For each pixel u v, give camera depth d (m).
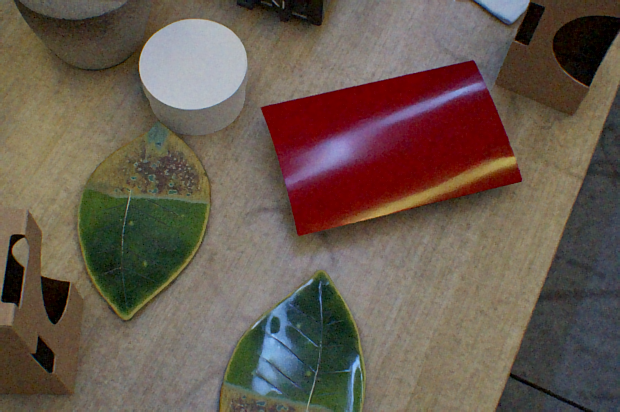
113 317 0.858
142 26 0.940
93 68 0.966
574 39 0.977
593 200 1.765
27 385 0.791
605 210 1.756
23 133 0.942
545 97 0.964
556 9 0.844
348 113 0.914
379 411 0.827
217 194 0.918
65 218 0.901
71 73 0.976
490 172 0.897
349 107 0.918
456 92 0.928
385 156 0.893
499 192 0.928
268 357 0.838
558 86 0.938
